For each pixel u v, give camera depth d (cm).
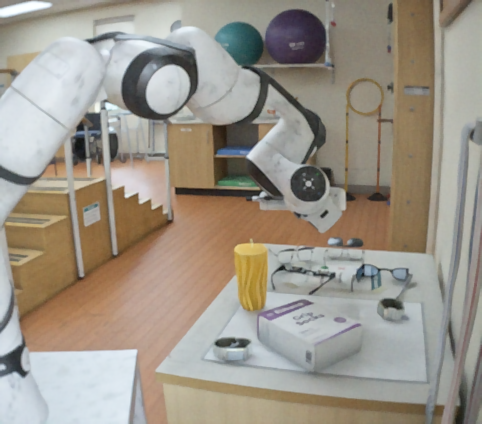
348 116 552.0
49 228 294.3
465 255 90.1
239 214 489.4
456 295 97.3
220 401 79.0
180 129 554.3
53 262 299.7
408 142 145.2
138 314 277.9
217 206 523.1
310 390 74.4
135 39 68.0
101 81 65.7
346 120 523.8
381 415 71.9
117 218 374.9
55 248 301.2
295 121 96.7
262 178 99.0
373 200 535.3
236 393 77.2
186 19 570.1
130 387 83.3
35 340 245.4
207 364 82.5
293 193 94.4
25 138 60.3
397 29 137.0
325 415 74.5
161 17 810.7
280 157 97.4
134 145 887.6
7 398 66.8
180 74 65.4
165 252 382.5
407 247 153.7
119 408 77.2
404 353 83.5
